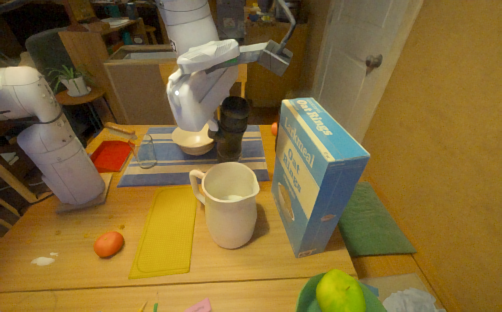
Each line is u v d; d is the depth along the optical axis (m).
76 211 0.540
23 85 0.374
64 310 0.380
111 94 1.716
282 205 0.519
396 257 0.775
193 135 0.772
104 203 0.559
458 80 0.666
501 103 0.557
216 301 0.399
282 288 0.419
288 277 0.436
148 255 0.456
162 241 0.483
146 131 0.833
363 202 0.917
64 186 0.503
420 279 0.716
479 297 0.612
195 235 0.500
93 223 0.516
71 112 1.677
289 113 0.401
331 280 0.335
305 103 0.420
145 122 1.549
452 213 0.689
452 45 0.684
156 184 0.614
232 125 0.403
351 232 0.805
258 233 0.510
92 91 1.496
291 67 2.370
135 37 2.099
